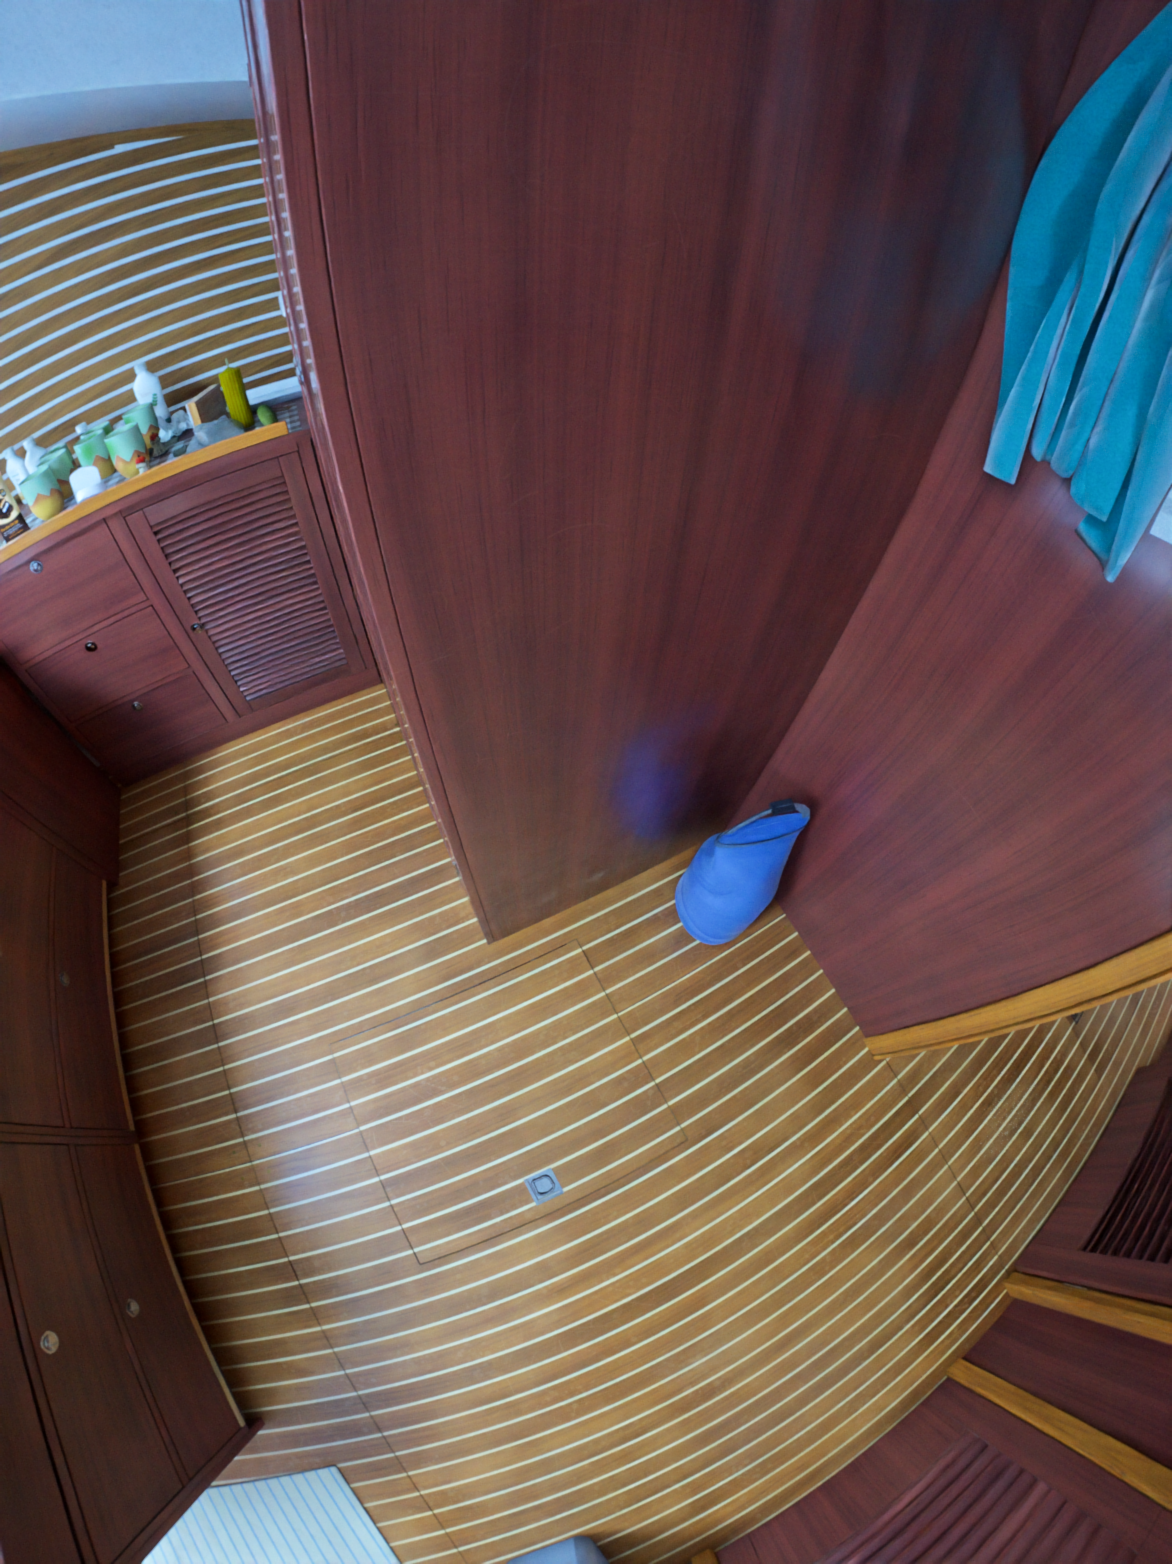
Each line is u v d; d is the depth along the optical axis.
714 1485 0.374
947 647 0.559
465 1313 0.631
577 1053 0.956
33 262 0.460
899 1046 0.844
